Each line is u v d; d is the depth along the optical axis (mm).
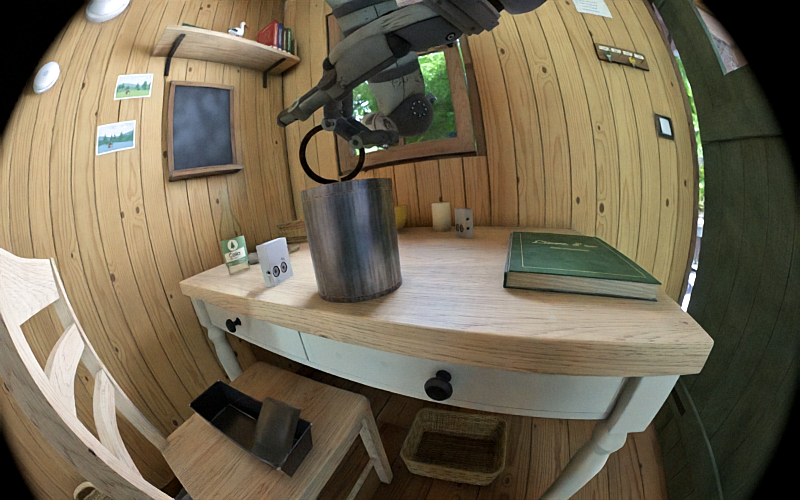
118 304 406
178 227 595
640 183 458
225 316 511
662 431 415
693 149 271
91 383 274
